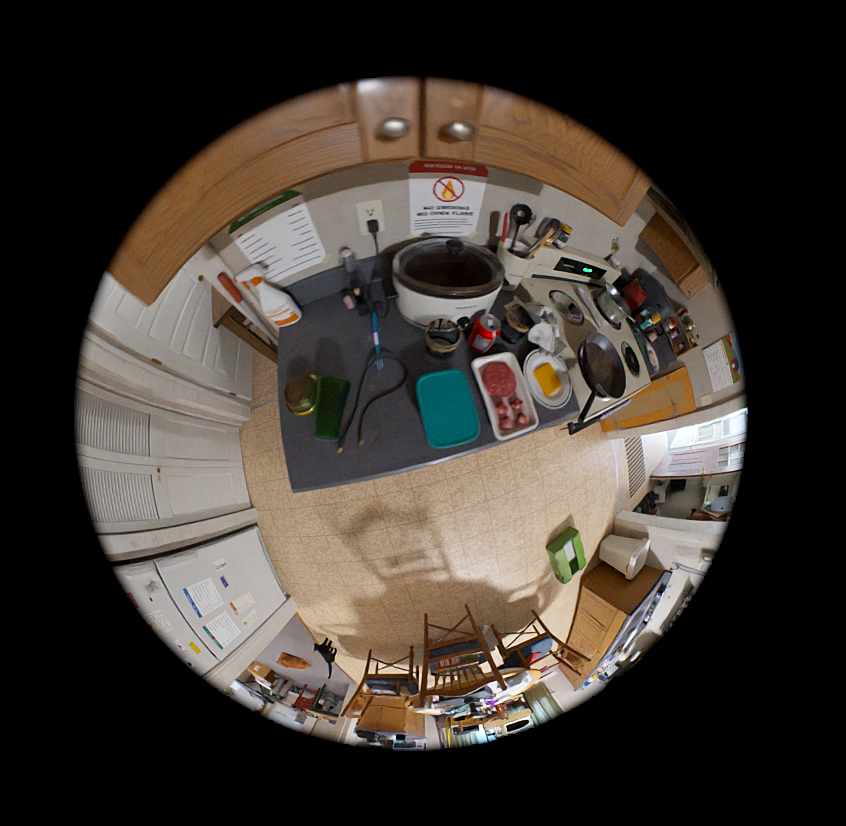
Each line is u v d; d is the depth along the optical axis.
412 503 1.320
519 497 1.300
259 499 1.325
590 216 0.262
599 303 0.567
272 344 1.333
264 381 1.522
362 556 1.243
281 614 0.871
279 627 0.737
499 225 0.420
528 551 1.203
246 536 1.025
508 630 1.005
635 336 0.561
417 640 1.036
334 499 1.331
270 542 1.249
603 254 0.436
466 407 0.447
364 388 0.523
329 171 0.085
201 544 0.616
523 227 0.414
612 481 1.260
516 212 0.349
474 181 0.261
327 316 0.573
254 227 0.244
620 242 0.308
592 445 1.344
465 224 0.422
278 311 0.490
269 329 0.577
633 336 0.558
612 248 0.371
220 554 0.691
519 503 1.291
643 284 0.387
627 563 0.652
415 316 0.490
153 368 0.439
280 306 0.475
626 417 1.041
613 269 0.450
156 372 0.468
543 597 1.073
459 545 1.248
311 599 1.138
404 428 0.501
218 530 0.810
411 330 0.553
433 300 0.407
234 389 1.247
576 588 1.043
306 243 0.375
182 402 0.728
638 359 0.534
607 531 1.154
